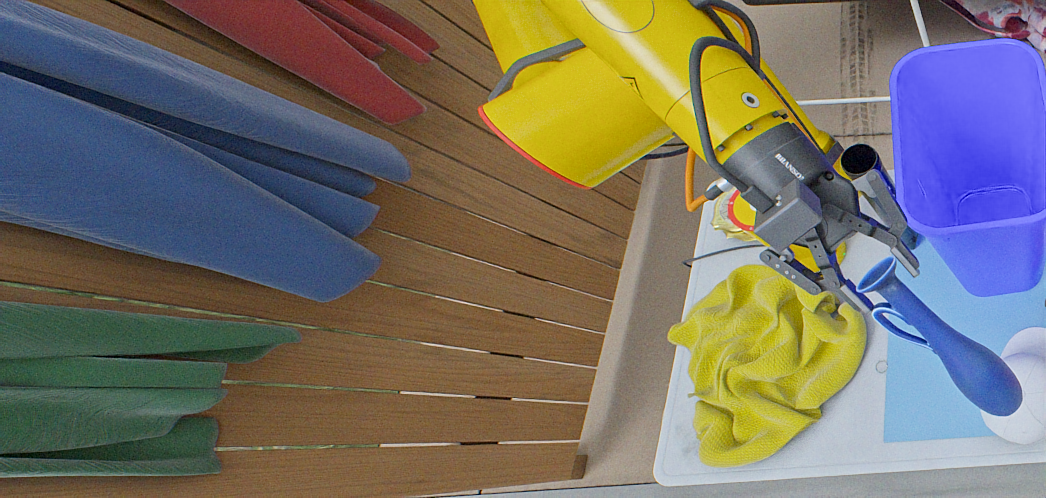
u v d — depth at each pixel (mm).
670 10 272
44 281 703
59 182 653
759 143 309
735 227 929
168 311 802
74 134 651
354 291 1025
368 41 1018
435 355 1157
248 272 820
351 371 1013
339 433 991
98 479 734
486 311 1271
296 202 877
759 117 307
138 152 693
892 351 909
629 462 1545
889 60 2084
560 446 1446
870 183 363
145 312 781
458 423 1195
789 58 2088
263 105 821
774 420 830
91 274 738
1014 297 944
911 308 412
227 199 774
